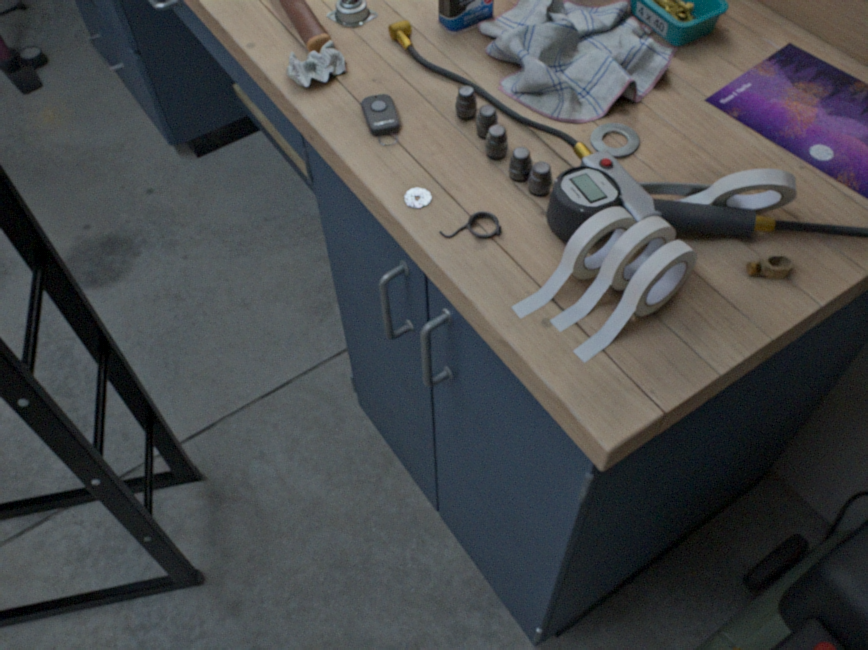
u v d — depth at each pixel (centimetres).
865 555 101.6
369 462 168.8
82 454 107.1
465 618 149.9
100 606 153.1
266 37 107.0
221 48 121.2
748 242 84.1
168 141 215.1
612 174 84.7
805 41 103.2
